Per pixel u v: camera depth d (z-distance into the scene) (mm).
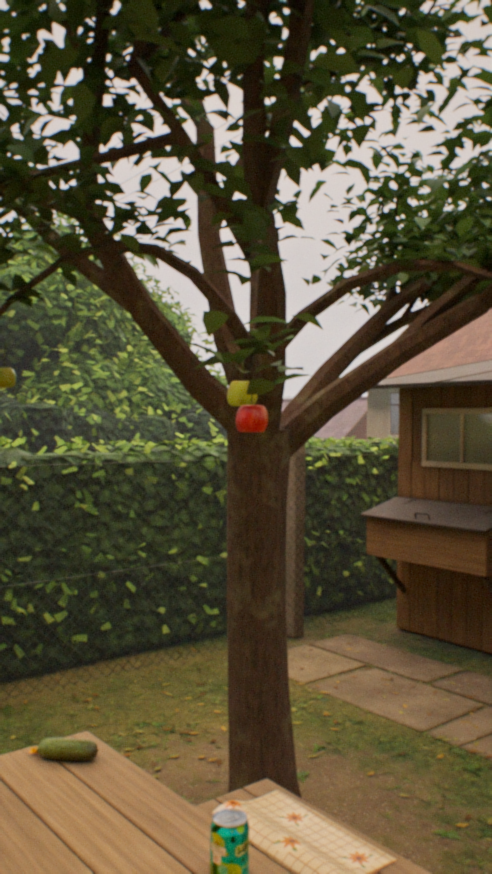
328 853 1853
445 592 5149
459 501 5056
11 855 1333
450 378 4721
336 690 4231
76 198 2306
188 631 5093
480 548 4531
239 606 2948
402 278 3396
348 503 6082
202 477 5099
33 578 4380
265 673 2933
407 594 5402
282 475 2951
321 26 1829
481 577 4581
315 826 1982
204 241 3144
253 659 2932
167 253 2620
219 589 4797
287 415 3174
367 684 4331
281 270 2380
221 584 5266
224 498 5264
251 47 1590
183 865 1317
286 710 2987
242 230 1814
